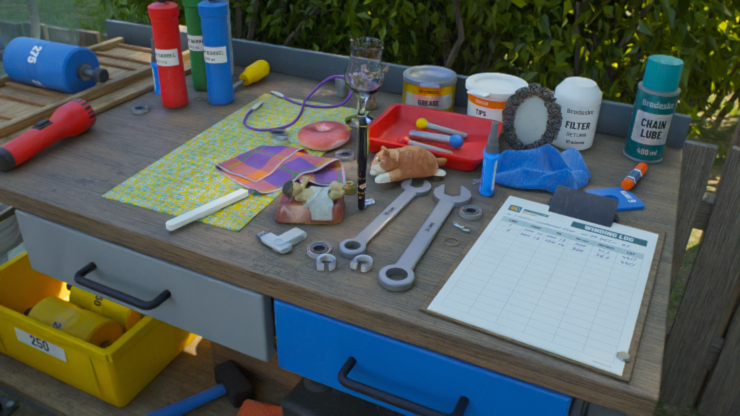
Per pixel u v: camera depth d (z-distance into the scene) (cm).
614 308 69.9
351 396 102.3
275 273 75.3
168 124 113.7
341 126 107.3
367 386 70.7
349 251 77.9
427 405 73.0
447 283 73.4
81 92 118.9
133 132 110.3
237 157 99.7
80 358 120.9
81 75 119.5
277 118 116.6
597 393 61.7
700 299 133.8
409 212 88.4
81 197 90.0
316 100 125.6
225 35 116.6
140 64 140.1
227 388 125.3
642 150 103.2
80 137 108.1
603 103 112.2
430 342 68.3
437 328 67.4
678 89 99.5
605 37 244.0
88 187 92.6
